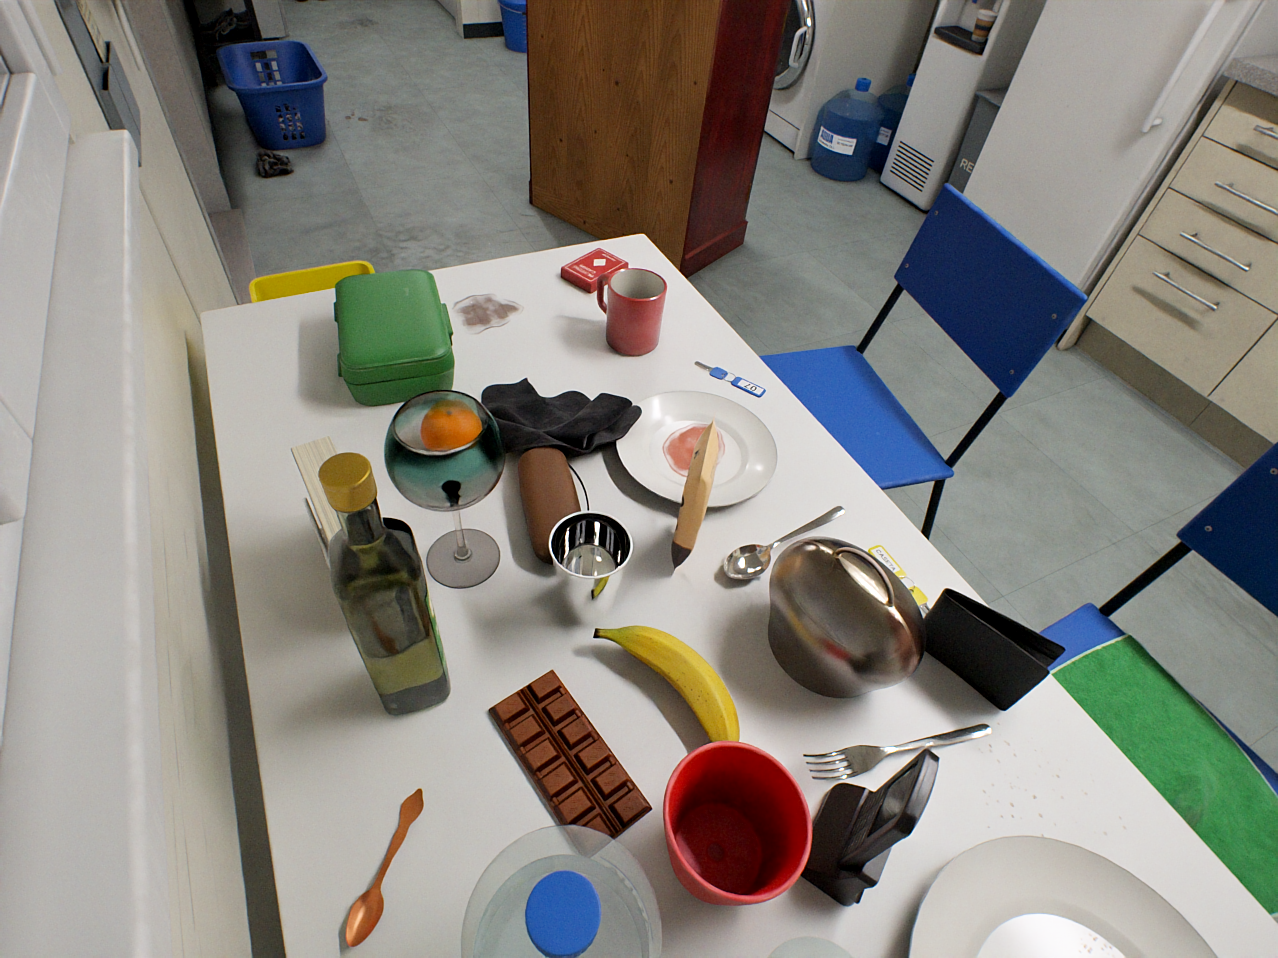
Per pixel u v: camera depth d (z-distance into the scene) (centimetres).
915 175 295.5
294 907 51.5
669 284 112.4
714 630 70.1
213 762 56.9
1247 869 83.9
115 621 35.8
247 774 65.3
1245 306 184.7
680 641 65.9
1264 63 167.8
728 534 78.5
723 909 53.5
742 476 83.0
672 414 89.6
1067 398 218.8
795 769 61.2
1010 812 60.0
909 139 293.0
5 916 26.9
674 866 51.2
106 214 62.4
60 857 28.5
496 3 405.6
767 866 53.7
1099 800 61.2
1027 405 214.9
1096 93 199.2
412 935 50.9
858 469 87.0
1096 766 63.3
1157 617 164.2
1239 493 90.3
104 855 28.6
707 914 53.2
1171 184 192.4
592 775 59.1
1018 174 227.5
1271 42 176.7
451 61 383.5
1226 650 159.2
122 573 37.7
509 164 301.3
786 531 79.4
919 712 65.7
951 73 266.7
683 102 208.9
